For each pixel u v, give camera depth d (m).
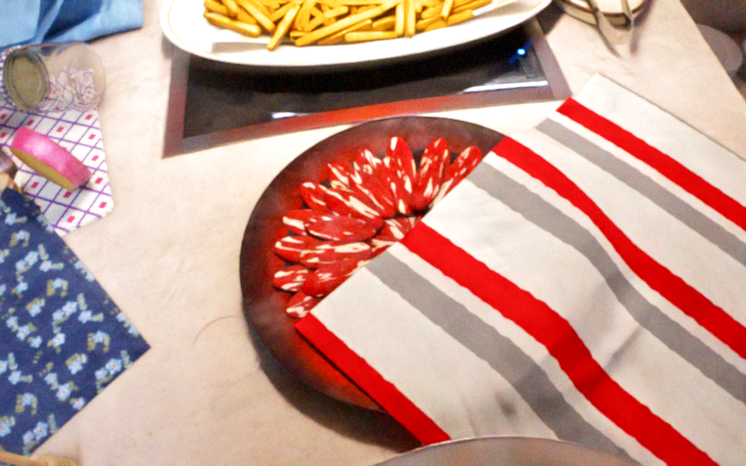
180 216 0.418
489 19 0.467
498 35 0.496
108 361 0.373
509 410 0.344
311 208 0.396
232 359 0.375
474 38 0.450
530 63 0.481
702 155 0.444
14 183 0.412
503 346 0.348
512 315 0.356
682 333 0.383
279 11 0.452
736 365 0.375
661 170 0.435
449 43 0.449
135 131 0.452
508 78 0.473
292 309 0.364
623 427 0.359
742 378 0.371
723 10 1.395
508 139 0.409
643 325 0.383
